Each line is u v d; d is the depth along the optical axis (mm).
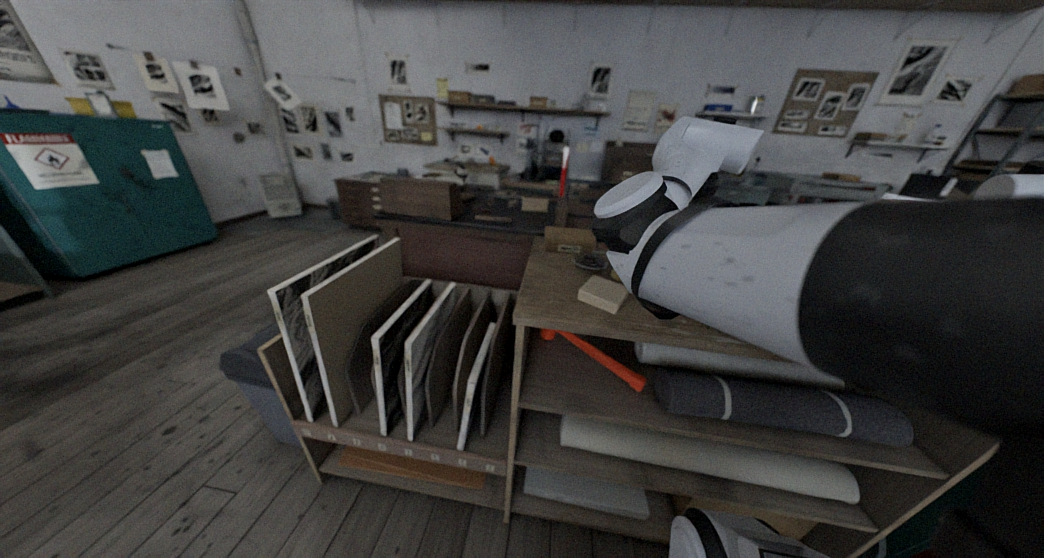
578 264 738
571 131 3236
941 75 2602
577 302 608
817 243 122
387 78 3272
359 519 921
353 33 3126
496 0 2812
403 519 928
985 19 2415
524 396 696
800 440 637
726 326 169
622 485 945
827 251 118
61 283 2010
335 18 3089
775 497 741
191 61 2560
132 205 2193
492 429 871
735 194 2714
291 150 3819
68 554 808
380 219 1108
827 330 115
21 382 1288
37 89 2012
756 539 436
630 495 920
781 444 625
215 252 2610
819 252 120
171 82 2553
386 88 3319
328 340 731
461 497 921
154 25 2535
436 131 3435
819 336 119
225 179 3210
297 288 701
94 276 2117
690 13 2664
